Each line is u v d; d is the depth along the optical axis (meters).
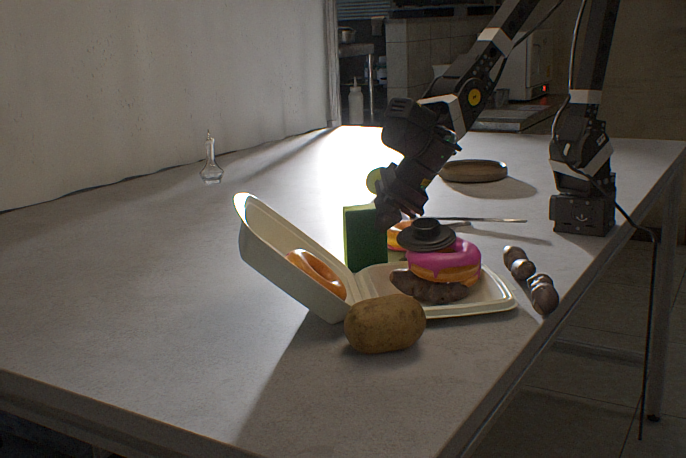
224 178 1.901
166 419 0.740
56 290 1.125
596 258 1.176
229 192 1.738
